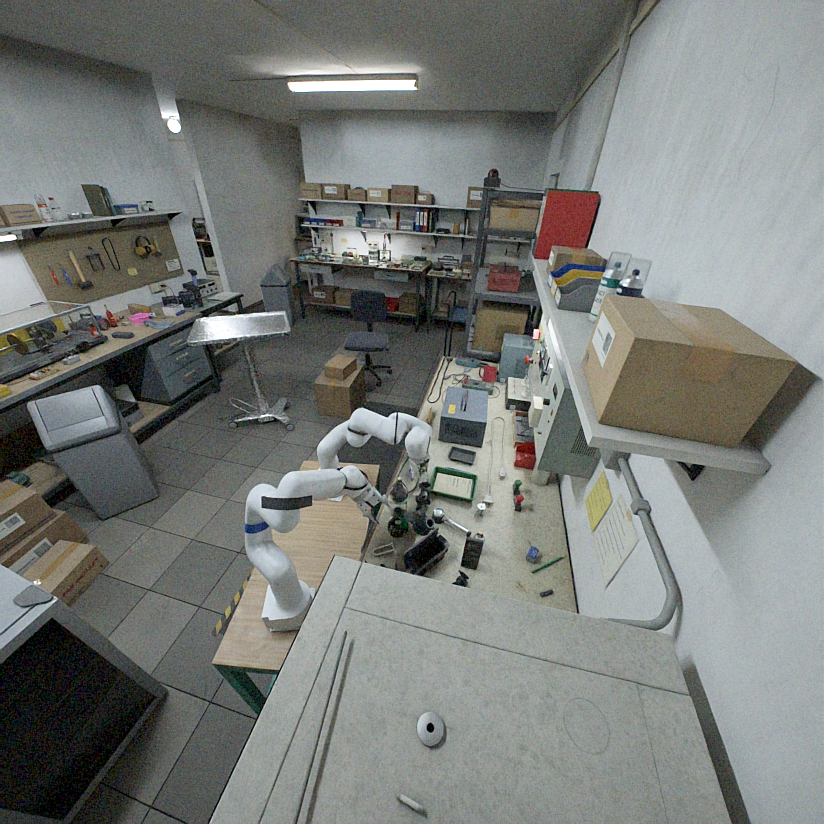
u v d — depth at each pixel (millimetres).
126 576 1860
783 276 470
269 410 3091
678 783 378
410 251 5131
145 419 2779
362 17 1807
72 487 2364
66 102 2367
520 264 4884
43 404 1803
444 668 472
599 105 1785
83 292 2703
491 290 2264
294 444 2874
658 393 457
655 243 895
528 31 1878
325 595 550
